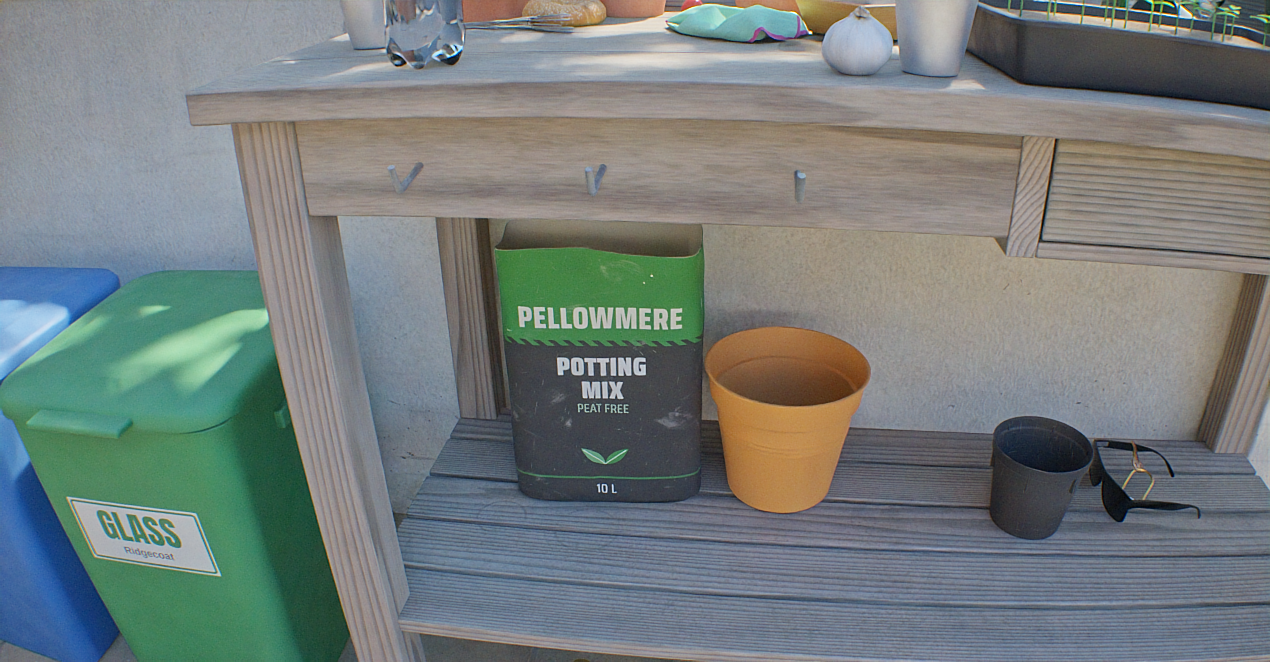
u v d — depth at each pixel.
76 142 1.247
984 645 0.893
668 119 0.604
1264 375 1.130
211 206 1.275
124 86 1.194
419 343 1.347
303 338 0.758
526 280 0.983
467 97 0.611
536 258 0.968
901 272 1.202
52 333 1.027
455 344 1.258
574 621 0.940
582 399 1.051
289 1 1.113
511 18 0.879
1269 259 0.626
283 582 1.015
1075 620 0.916
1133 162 0.606
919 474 1.178
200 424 0.839
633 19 0.925
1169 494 1.114
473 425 1.297
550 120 0.647
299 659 1.065
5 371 0.939
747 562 1.025
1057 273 1.174
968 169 0.627
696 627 0.931
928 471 1.183
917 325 1.237
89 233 1.324
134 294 1.078
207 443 0.860
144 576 0.979
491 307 1.261
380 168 0.680
